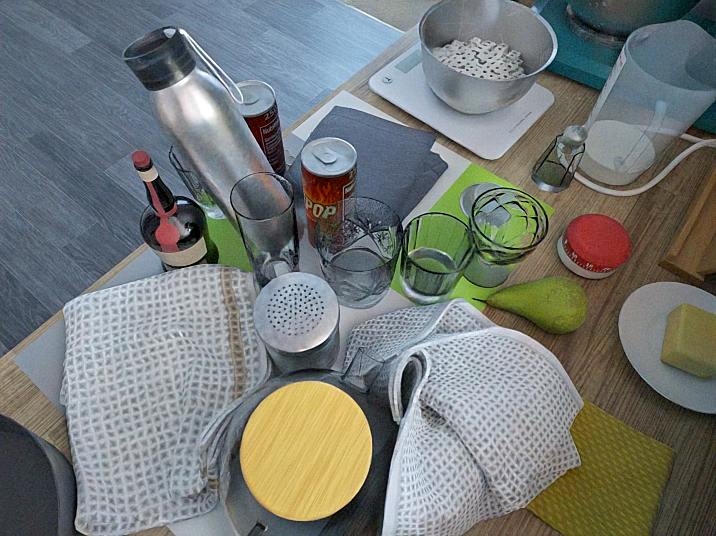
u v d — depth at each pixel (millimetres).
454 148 611
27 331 1412
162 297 460
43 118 1864
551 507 395
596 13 614
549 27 574
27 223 1609
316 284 393
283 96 1965
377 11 2291
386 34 2199
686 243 527
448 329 453
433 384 404
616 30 630
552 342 477
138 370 435
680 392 440
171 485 371
